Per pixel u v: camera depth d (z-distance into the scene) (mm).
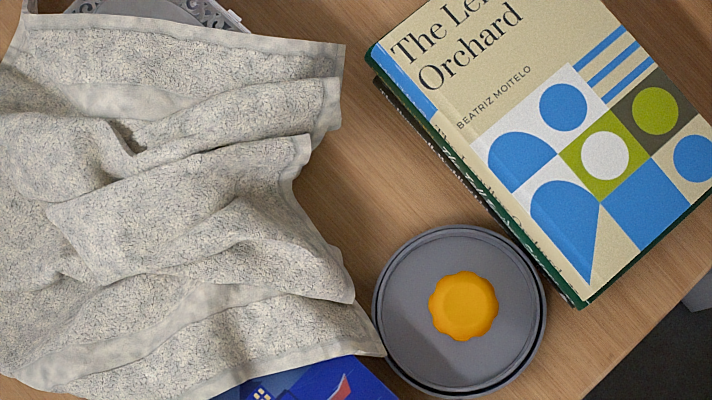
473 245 840
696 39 867
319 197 857
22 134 768
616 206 758
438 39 779
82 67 770
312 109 762
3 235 843
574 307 824
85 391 754
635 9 872
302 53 772
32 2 813
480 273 837
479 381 825
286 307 771
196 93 769
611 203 759
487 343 829
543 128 768
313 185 858
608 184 761
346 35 875
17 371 785
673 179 760
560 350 834
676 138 764
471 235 834
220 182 759
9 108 833
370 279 846
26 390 841
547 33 778
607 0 873
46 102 855
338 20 877
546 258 792
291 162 762
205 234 748
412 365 828
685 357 1714
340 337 772
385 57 782
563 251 755
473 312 765
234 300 773
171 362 746
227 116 740
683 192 758
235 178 771
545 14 780
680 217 789
